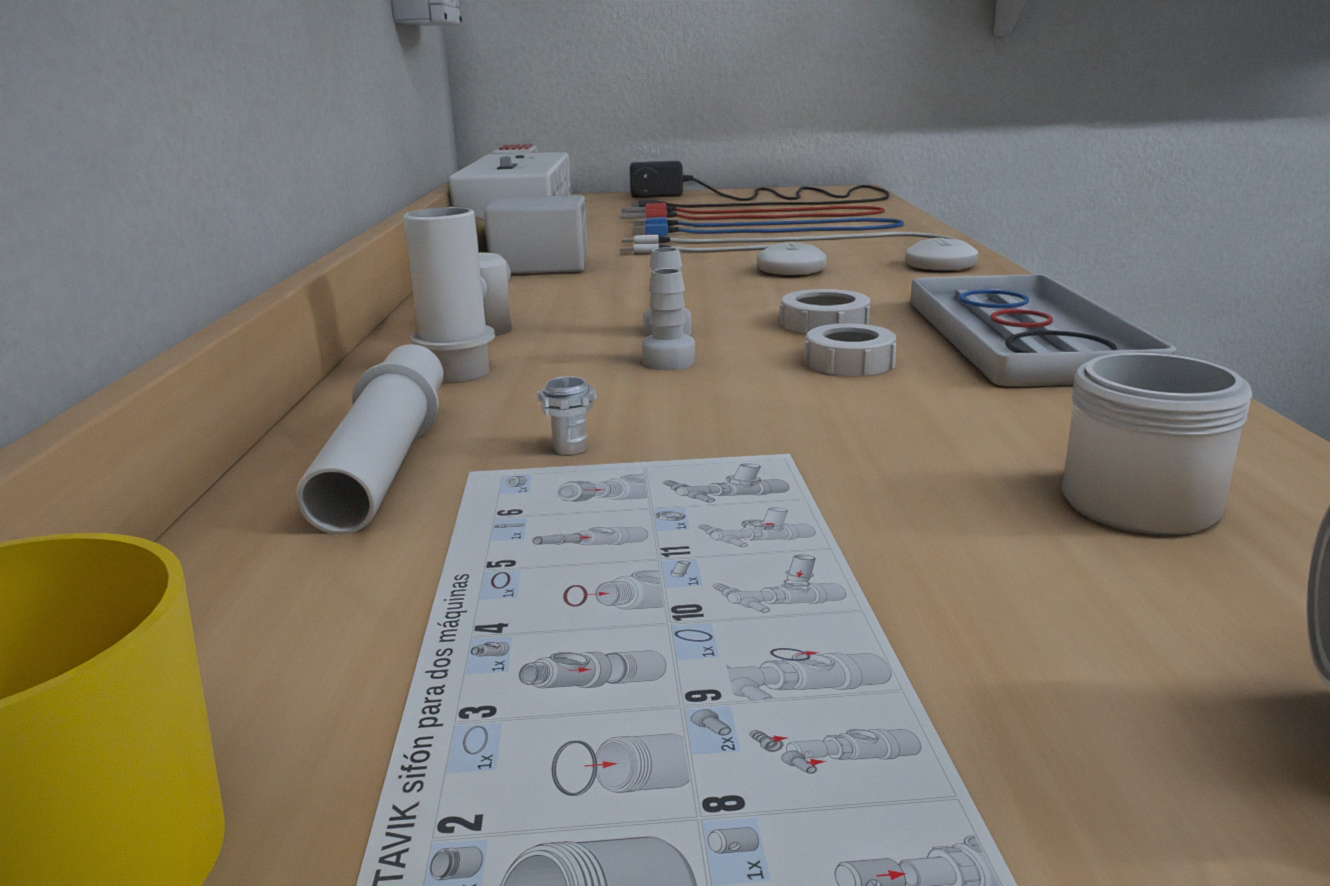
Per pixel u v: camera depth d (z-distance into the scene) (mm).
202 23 616
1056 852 228
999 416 497
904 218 1090
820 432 483
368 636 322
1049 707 277
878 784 249
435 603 339
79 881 196
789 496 413
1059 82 1351
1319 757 255
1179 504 364
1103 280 1456
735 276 830
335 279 614
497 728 275
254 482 445
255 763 265
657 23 1318
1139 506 368
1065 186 1404
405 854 232
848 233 1010
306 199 788
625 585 347
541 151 1379
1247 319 1480
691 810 243
